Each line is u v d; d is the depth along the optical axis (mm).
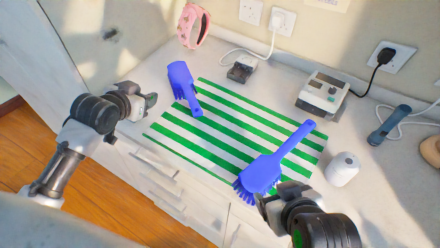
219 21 1003
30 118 1888
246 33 971
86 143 483
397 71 760
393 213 635
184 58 973
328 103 754
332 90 763
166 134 766
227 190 665
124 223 1454
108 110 500
